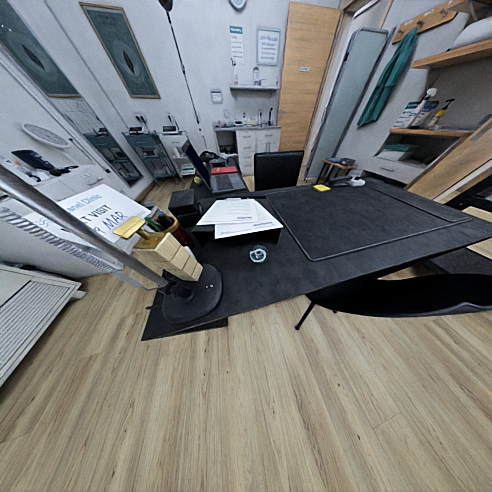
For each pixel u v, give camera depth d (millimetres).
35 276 742
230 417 560
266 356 701
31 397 605
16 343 642
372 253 356
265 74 2008
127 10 1391
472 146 634
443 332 770
